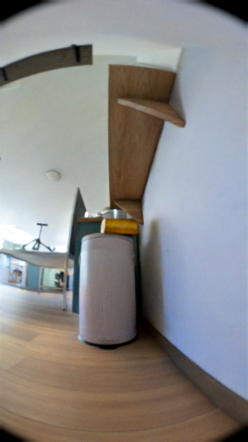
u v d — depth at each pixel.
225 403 0.077
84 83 1.127
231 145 0.181
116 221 0.732
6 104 1.086
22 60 0.257
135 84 0.346
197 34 0.078
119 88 0.361
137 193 0.984
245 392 0.066
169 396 0.160
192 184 0.340
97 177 2.804
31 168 2.347
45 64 0.319
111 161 0.711
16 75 0.316
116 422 0.094
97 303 0.584
